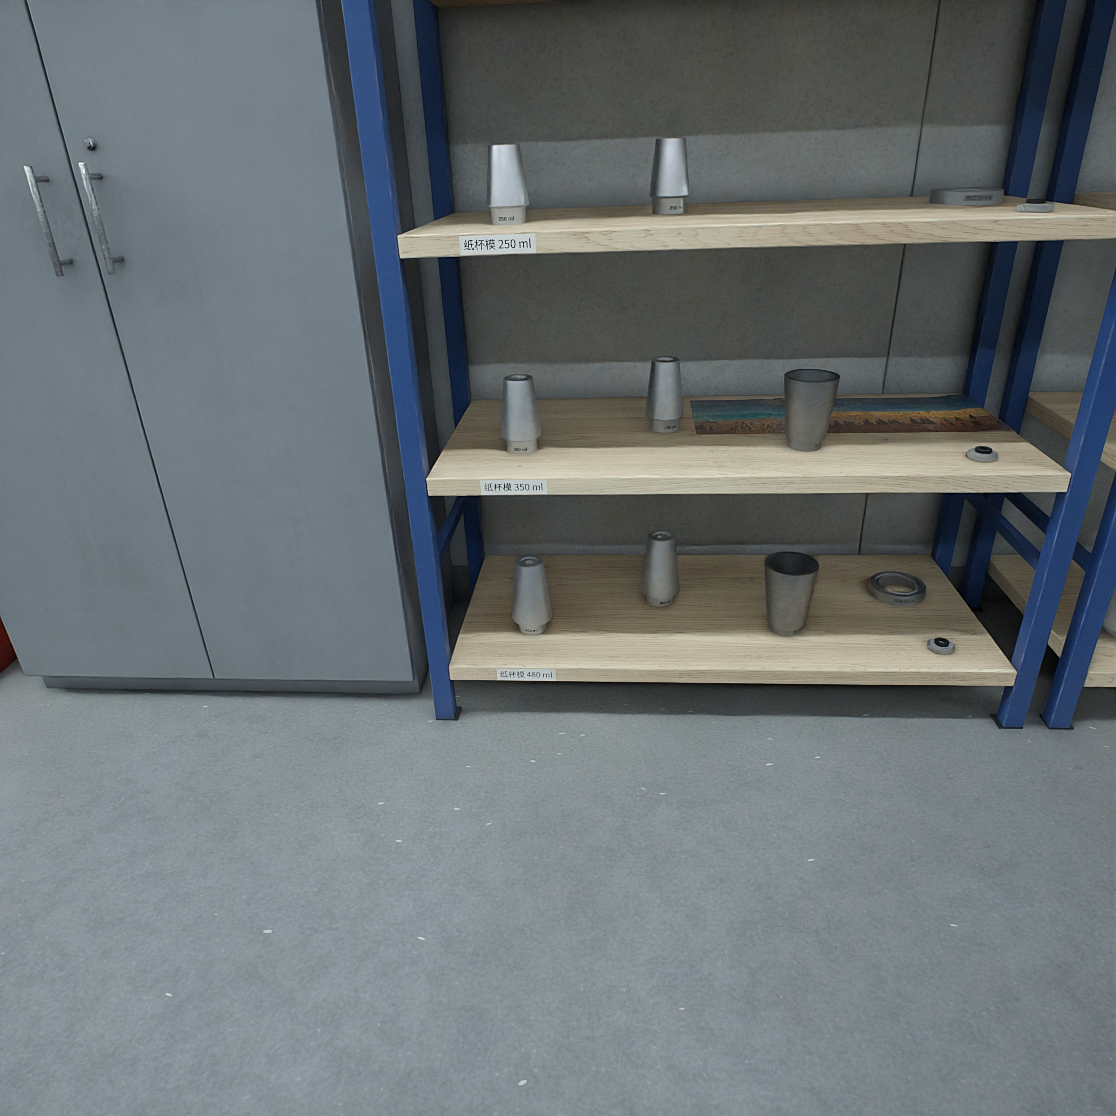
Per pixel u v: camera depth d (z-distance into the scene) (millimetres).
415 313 1720
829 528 1978
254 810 1478
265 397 1443
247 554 1598
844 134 1586
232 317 1381
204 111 1235
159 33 1190
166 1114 1005
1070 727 1589
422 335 1780
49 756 1633
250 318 1379
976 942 1180
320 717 1717
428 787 1516
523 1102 1005
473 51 1566
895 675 1560
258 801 1498
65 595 1677
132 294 1374
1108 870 1284
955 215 1223
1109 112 1534
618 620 1759
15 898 1315
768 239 1216
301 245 1317
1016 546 1565
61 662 1761
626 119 1602
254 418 1464
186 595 1654
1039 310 1668
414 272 1711
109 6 1178
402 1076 1039
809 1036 1066
